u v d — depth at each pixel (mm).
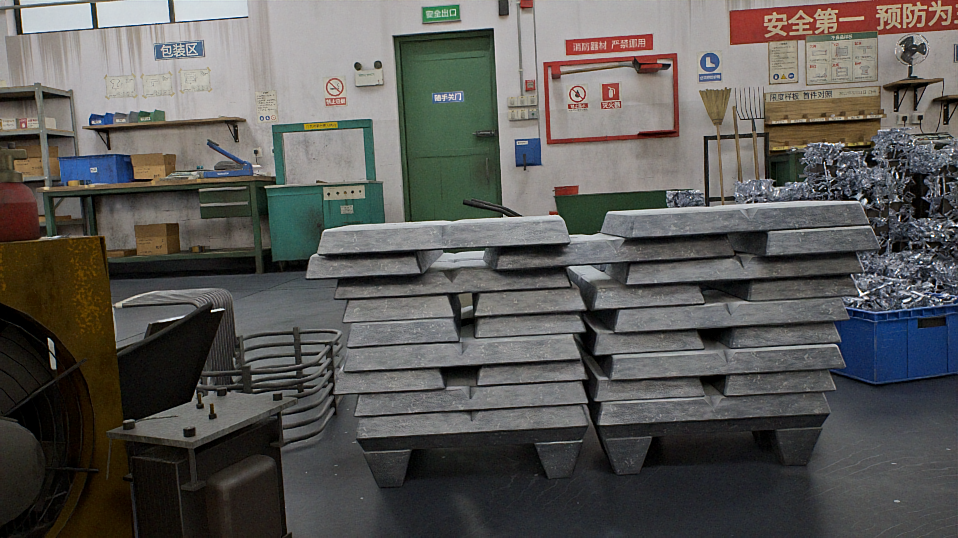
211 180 6513
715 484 1494
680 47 6794
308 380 1875
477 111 7147
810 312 1492
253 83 7163
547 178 7017
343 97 7098
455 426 1509
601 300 1488
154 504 1093
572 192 6728
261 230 7304
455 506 1454
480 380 1504
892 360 2132
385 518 1416
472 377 1590
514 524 1361
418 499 1496
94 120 7085
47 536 1114
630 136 6893
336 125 6693
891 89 6677
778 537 1260
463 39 7089
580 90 6907
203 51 7168
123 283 6382
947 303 2259
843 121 6711
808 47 6695
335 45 7059
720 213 1426
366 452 1536
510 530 1338
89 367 1170
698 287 1492
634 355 1500
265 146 7216
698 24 6761
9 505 903
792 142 6767
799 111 6734
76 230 7467
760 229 1426
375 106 7086
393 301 1490
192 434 1063
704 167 6686
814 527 1289
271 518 1186
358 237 1399
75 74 7304
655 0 6771
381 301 1490
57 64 7309
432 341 1479
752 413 1510
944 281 3051
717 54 6769
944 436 1696
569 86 6912
